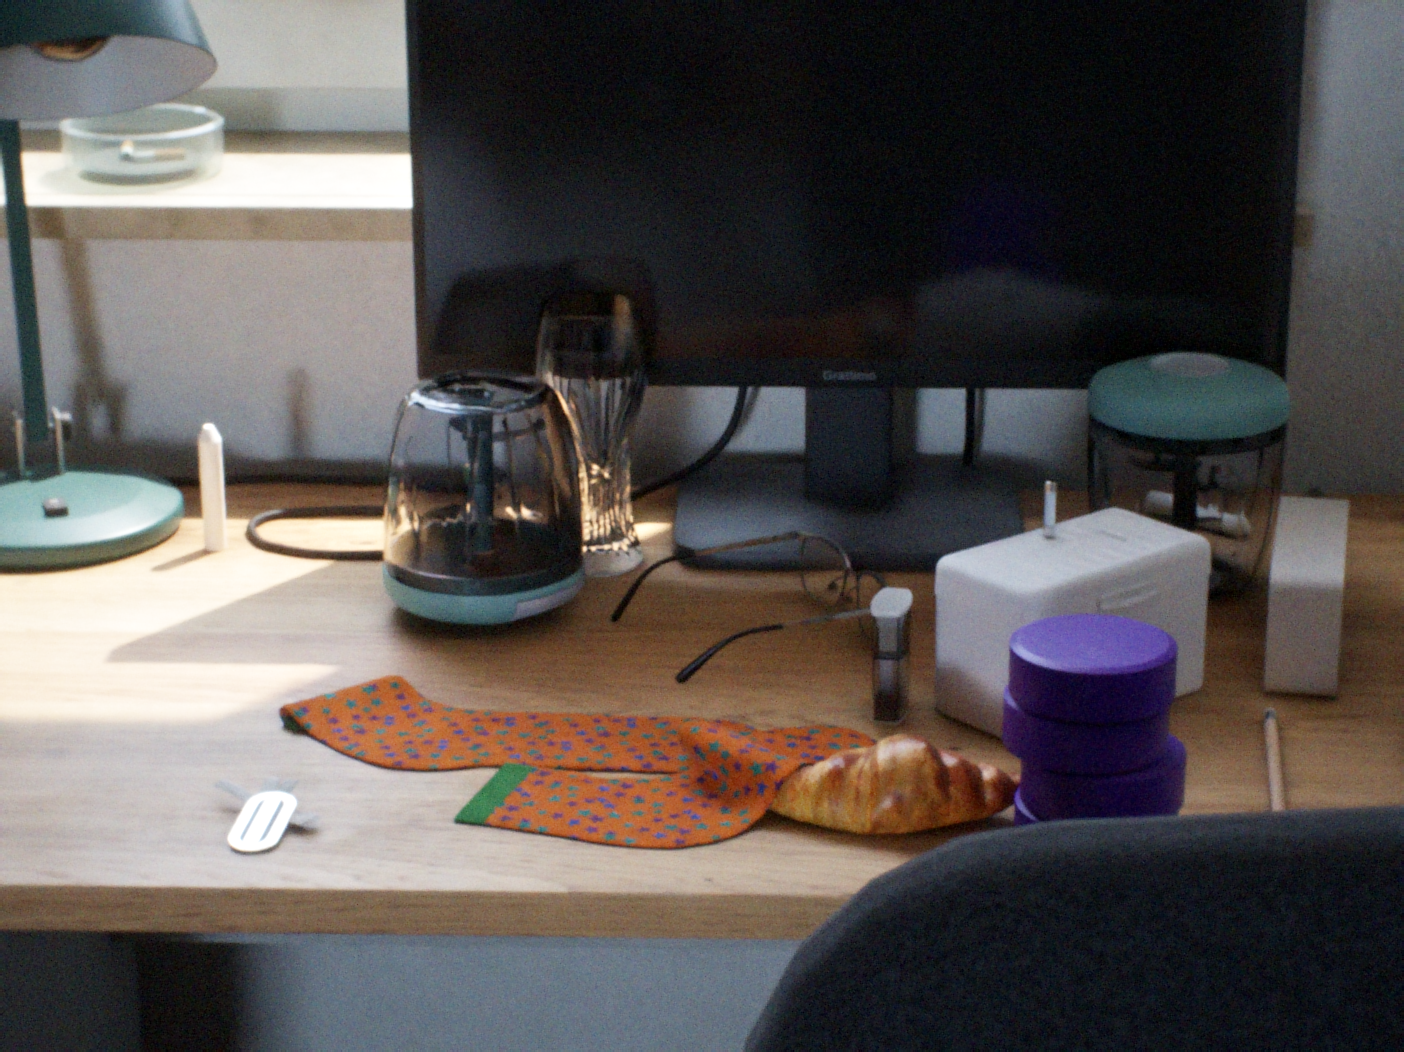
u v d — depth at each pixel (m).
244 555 2.085
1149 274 2.046
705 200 2.039
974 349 2.065
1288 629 1.846
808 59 2.008
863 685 1.877
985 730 1.808
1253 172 2.022
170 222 2.186
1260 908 1.020
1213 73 2.003
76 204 2.185
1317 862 1.025
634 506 2.175
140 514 2.099
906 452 2.253
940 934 1.015
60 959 2.111
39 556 2.054
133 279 2.230
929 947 1.015
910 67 2.008
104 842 1.677
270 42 2.356
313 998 2.405
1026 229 2.039
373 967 2.395
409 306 2.231
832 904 1.619
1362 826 1.036
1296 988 1.031
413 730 1.809
